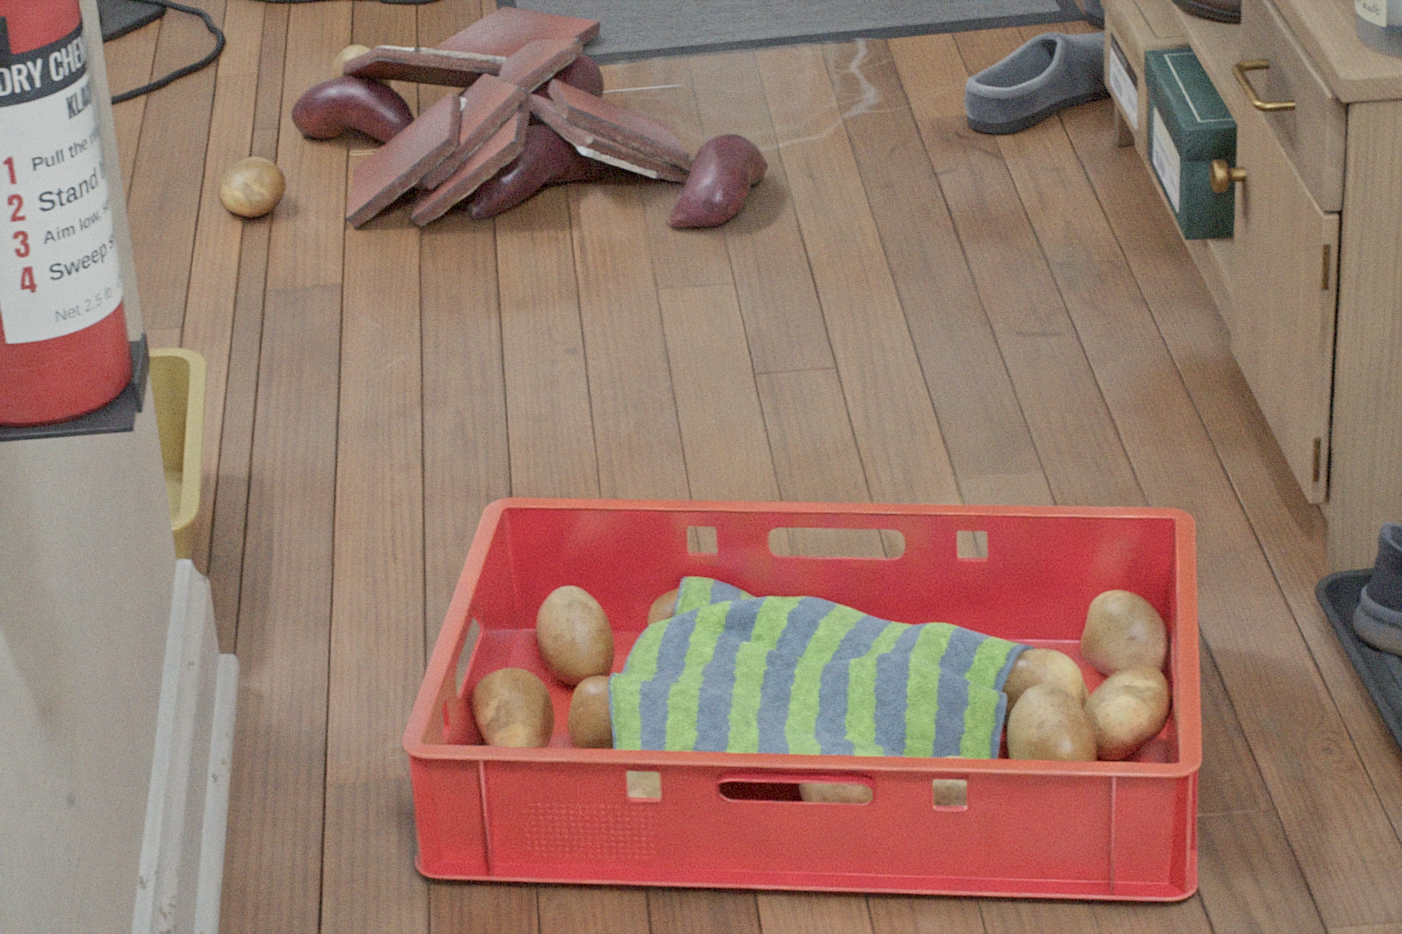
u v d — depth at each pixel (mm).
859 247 3514
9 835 1807
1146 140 3473
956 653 2629
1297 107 2782
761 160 3629
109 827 2202
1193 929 2425
